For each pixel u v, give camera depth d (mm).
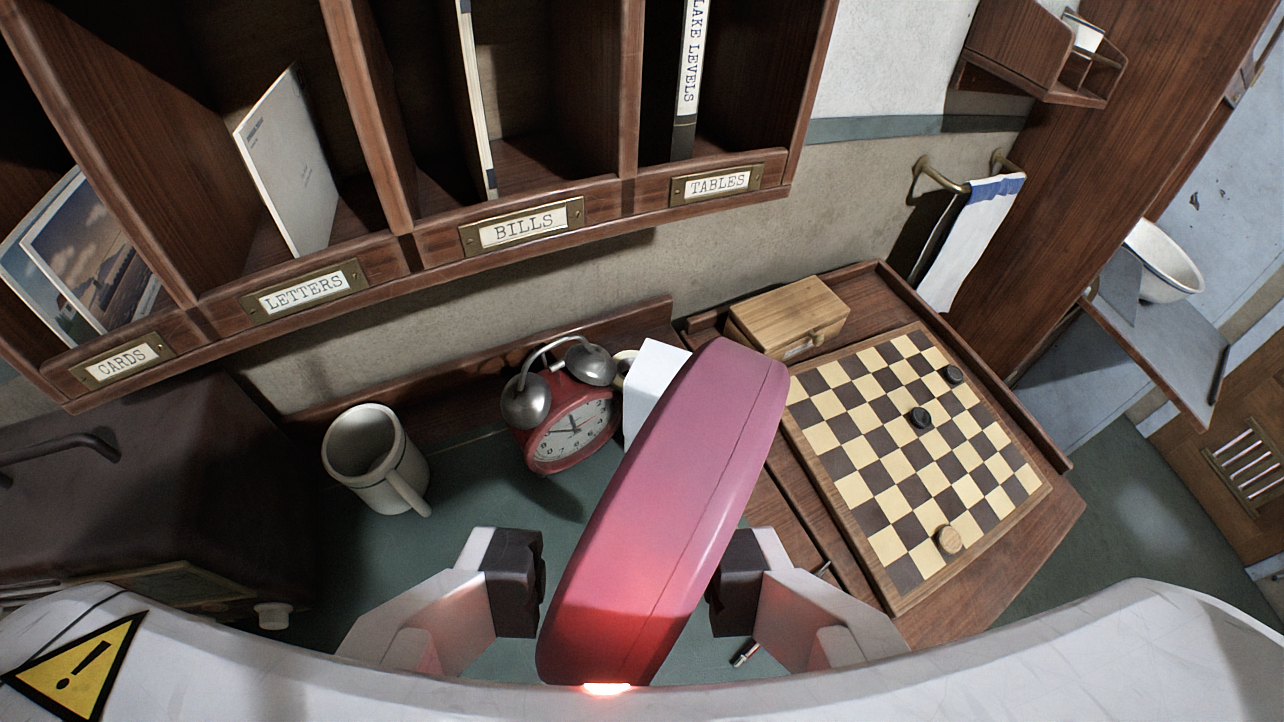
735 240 555
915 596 363
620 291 530
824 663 56
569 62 255
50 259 119
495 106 305
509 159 305
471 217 216
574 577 69
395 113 224
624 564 68
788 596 73
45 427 202
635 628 65
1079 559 1056
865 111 484
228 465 255
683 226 498
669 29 220
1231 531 994
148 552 179
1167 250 681
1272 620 766
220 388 267
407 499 349
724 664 338
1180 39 360
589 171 282
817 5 211
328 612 331
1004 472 450
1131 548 1058
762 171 279
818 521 429
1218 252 680
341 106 250
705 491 71
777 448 483
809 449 468
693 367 88
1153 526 1101
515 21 266
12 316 115
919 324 604
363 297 216
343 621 329
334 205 260
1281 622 749
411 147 293
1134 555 1040
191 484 212
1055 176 639
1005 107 602
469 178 287
